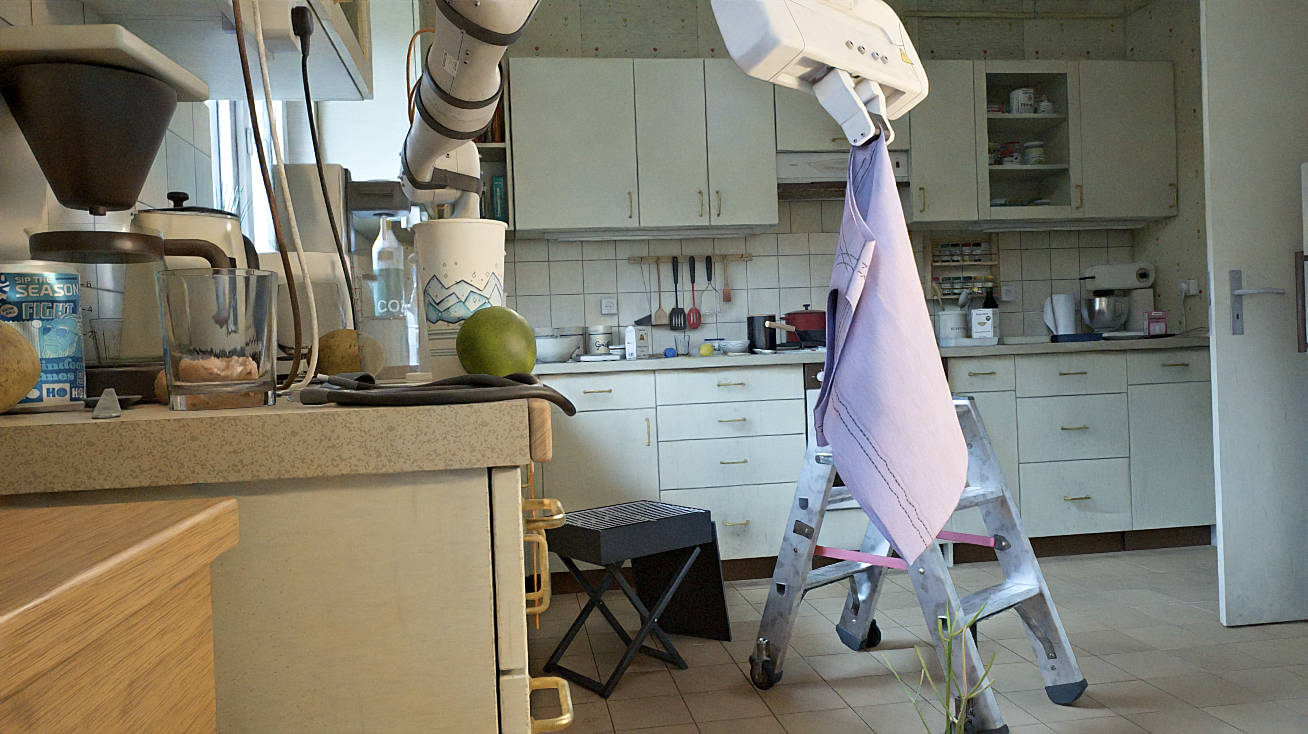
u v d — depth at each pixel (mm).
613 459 3613
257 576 557
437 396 569
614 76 3869
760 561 3769
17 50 768
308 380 1070
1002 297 4431
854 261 573
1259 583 2936
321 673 563
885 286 592
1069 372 3896
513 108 3808
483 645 577
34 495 539
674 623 3075
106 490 544
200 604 476
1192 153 4163
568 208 3843
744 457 3691
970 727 2081
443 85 1060
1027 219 4167
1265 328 2936
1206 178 2941
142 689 400
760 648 2537
